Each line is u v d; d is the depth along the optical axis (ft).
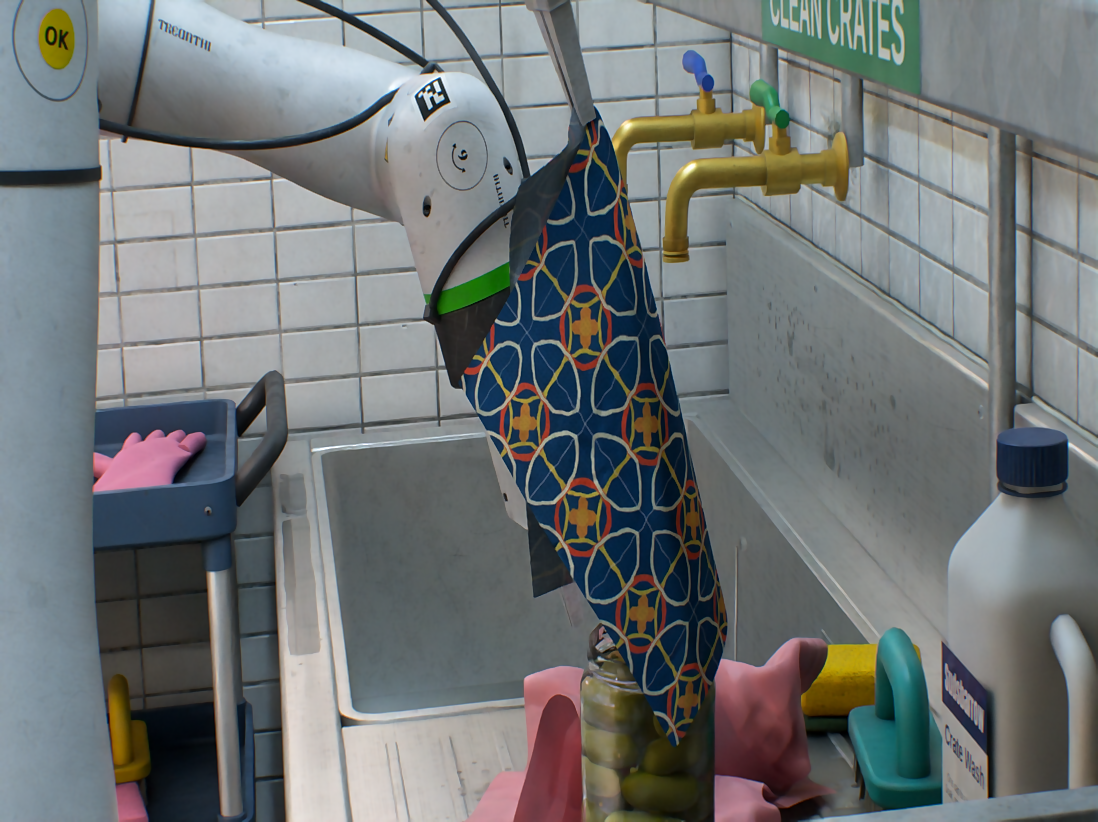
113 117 6.022
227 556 7.850
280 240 9.029
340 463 8.860
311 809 5.521
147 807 8.544
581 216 4.469
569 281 4.477
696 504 4.583
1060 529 4.394
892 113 6.899
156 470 8.184
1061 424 5.488
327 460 8.831
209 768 8.877
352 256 9.081
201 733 9.134
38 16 3.181
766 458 8.359
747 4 2.798
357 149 6.150
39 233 3.209
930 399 6.420
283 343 9.093
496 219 5.804
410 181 5.831
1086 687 4.216
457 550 8.972
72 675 3.322
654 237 9.254
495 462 6.212
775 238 8.267
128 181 8.905
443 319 5.910
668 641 4.526
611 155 4.475
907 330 6.624
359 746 5.935
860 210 7.329
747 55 8.891
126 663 9.195
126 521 7.736
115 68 5.948
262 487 9.169
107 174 8.889
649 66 9.144
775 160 6.946
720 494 8.479
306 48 6.173
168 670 9.225
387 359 9.166
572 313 4.473
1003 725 4.368
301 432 9.158
